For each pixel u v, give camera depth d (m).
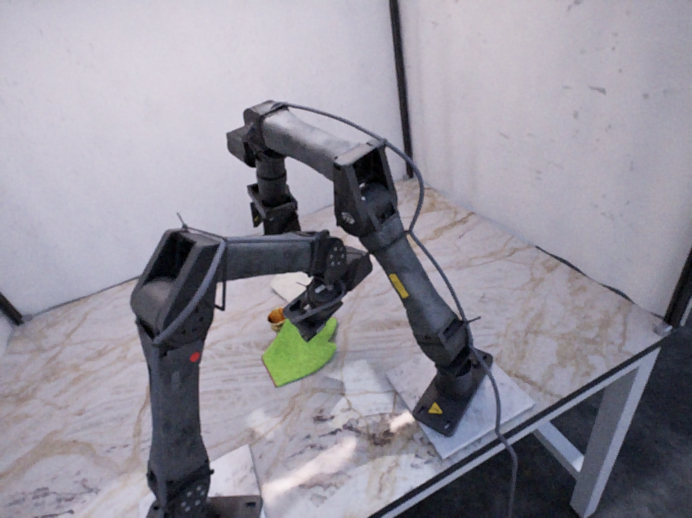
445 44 1.039
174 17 0.973
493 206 1.116
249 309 1.006
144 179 1.118
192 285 0.427
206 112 1.101
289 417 0.726
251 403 0.767
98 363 0.942
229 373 0.840
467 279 0.950
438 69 1.113
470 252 1.035
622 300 0.811
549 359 0.727
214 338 0.940
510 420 0.647
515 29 0.828
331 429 0.691
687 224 0.653
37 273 1.126
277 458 0.665
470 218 1.171
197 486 0.515
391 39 1.227
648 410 1.426
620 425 0.898
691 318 1.714
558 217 0.909
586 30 0.692
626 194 0.733
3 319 1.109
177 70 1.031
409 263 0.605
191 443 0.502
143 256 1.222
